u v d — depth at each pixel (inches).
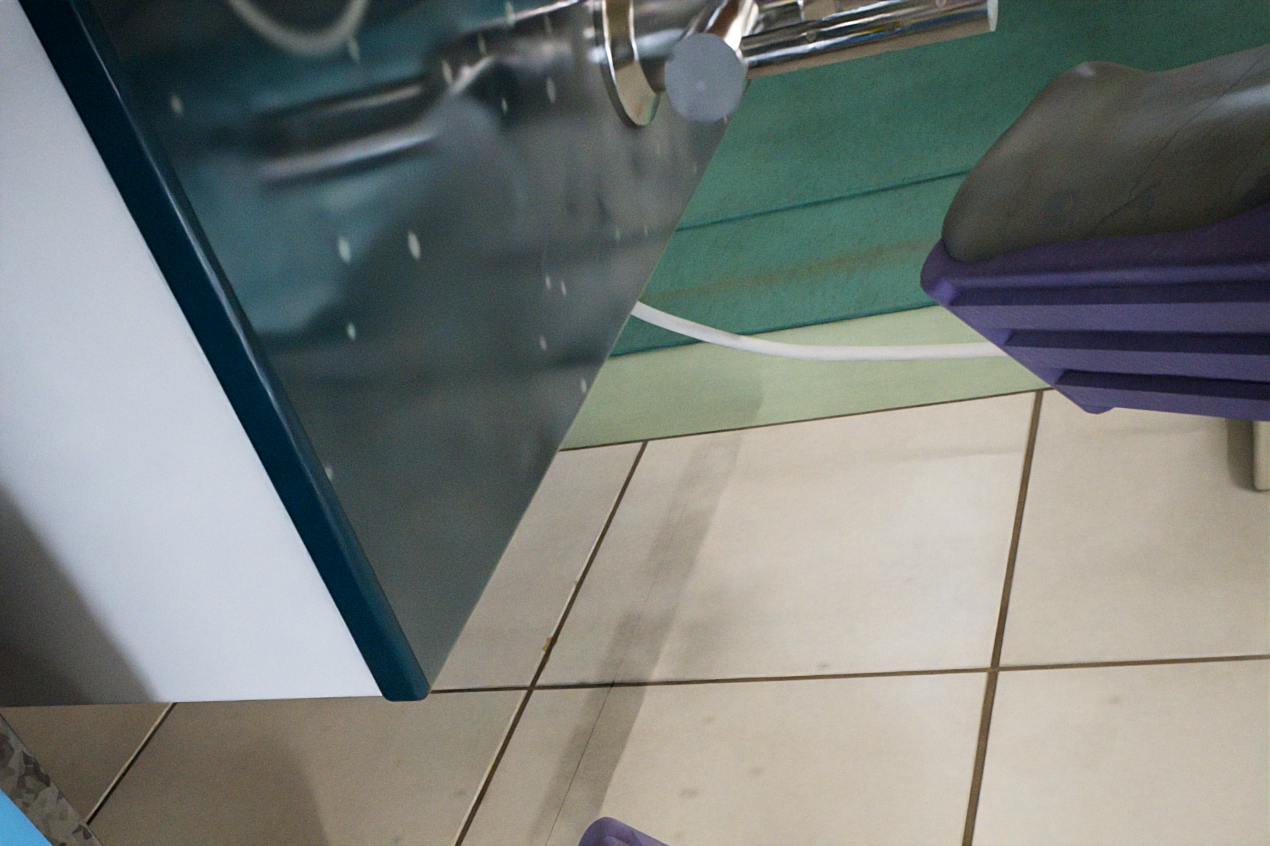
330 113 10.66
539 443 13.88
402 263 11.56
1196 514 22.30
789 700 22.07
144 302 9.90
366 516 11.03
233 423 10.43
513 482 13.35
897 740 20.68
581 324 14.81
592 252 15.08
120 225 9.51
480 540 12.74
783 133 40.63
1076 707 20.06
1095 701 20.03
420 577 11.77
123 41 8.69
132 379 10.43
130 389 10.50
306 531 10.83
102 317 10.10
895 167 36.56
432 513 11.96
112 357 10.34
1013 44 39.80
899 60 41.73
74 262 9.84
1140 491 23.15
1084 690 20.25
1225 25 36.17
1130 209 2.62
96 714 28.19
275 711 26.33
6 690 13.75
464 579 12.46
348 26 10.87
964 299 3.22
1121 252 2.63
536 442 13.81
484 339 12.84
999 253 3.02
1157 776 18.70
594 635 24.96
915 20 13.24
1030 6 41.38
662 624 24.57
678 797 21.23
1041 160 2.93
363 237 11.04
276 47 10.07
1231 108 2.49
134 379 10.42
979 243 3.06
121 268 9.75
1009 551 23.14
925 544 23.89
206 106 9.37
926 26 13.22
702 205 38.81
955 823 19.17
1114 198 2.67
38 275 10.01
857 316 31.07
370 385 11.10
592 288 15.08
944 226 3.24
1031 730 20.00
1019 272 2.93
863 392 28.80
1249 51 2.61
